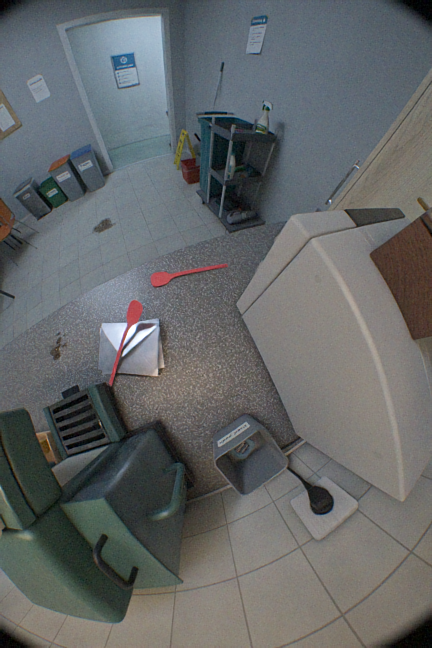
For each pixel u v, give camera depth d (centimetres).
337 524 8.5
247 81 54.8
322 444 19.4
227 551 11.1
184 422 30.5
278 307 20.6
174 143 186.9
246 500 20.7
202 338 35.4
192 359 34.1
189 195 171.1
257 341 32.5
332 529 8.3
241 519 16.7
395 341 9.2
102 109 134.4
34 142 78.7
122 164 196.3
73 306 35.3
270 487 21.6
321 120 45.2
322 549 6.6
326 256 10.7
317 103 38.7
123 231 151.1
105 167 174.6
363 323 9.4
